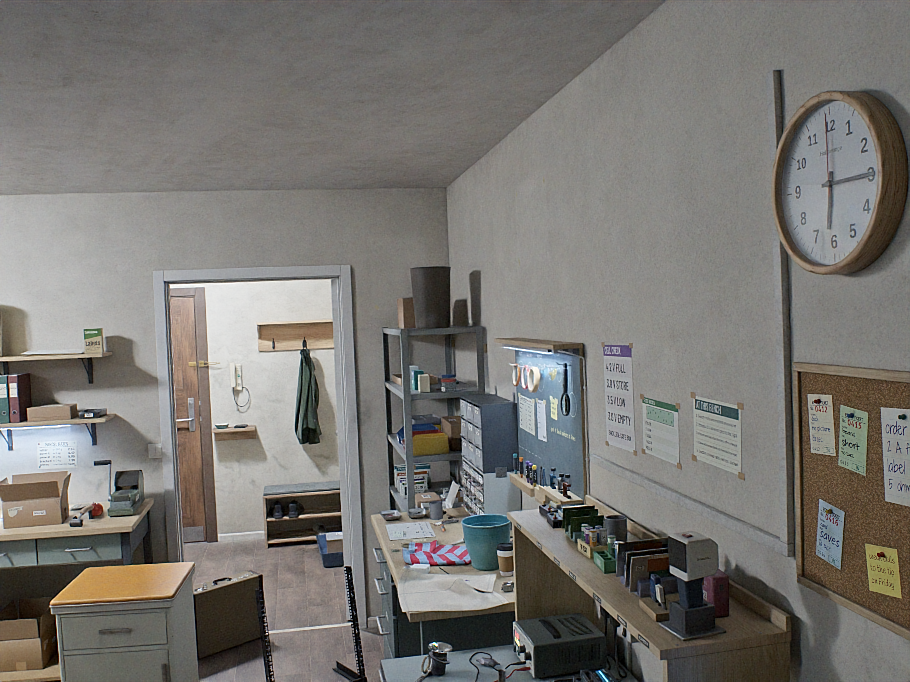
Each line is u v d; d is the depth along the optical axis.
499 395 3.760
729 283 1.730
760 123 1.584
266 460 6.806
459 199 4.447
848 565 1.365
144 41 2.080
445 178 4.481
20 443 4.378
